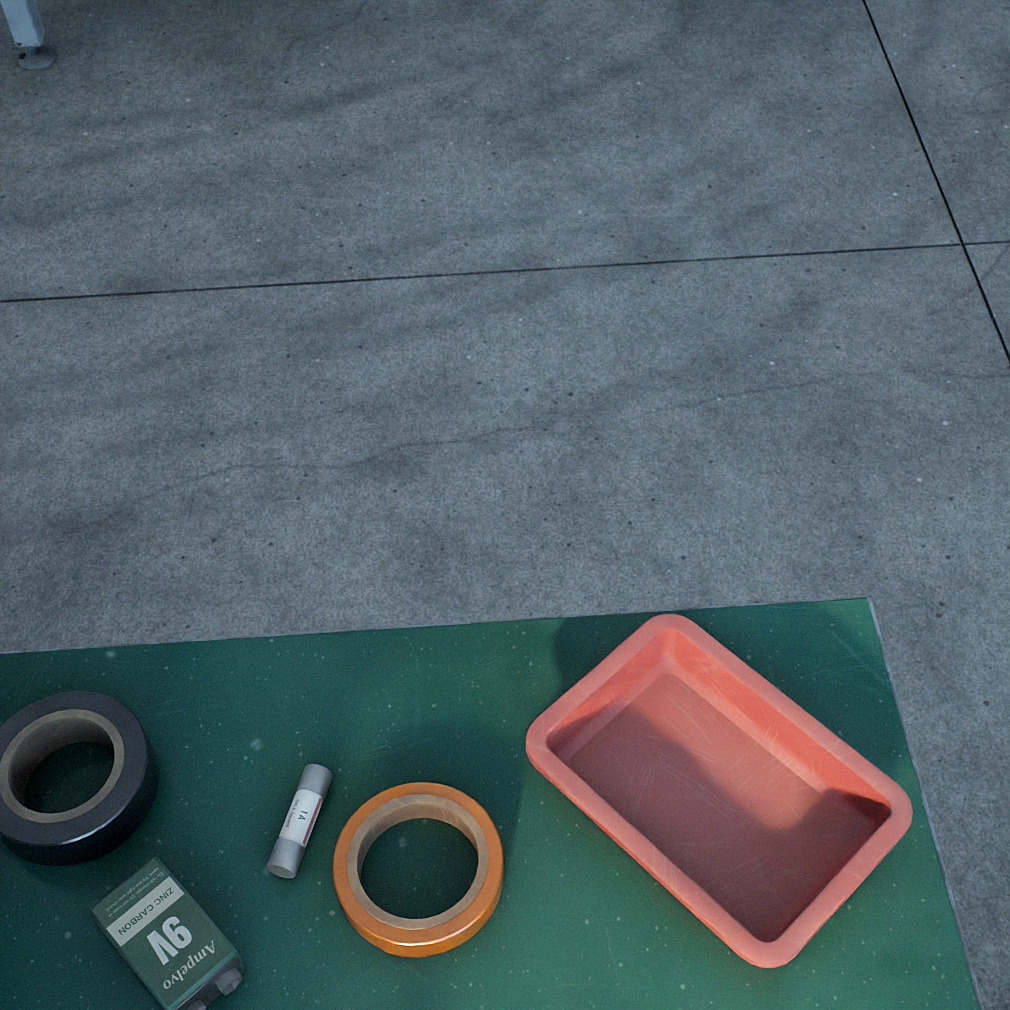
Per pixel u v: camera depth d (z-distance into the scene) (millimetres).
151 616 1465
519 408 1641
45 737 462
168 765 466
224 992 408
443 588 1479
